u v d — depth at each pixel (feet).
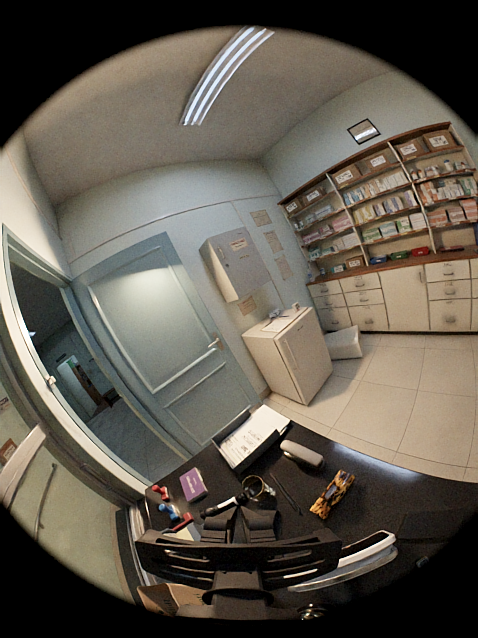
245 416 1.910
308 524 0.631
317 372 5.347
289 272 7.426
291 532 0.616
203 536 0.227
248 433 1.675
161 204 4.612
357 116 2.389
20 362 0.712
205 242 4.765
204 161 5.279
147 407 4.225
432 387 2.876
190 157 4.719
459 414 1.683
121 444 7.278
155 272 4.276
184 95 1.696
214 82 1.427
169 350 4.496
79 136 1.188
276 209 7.176
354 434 3.454
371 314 5.967
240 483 1.181
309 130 4.098
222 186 5.741
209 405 5.049
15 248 0.889
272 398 6.442
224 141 4.478
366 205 4.789
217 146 4.659
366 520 0.457
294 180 6.368
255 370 6.456
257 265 5.468
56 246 2.531
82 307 3.371
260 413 1.883
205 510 0.906
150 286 4.223
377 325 5.952
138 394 4.012
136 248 3.961
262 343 5.163
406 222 3.688
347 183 4.374
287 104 2.839
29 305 5.154
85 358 13.381
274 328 5.099
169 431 4.496
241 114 3.151
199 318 4.896
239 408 5.575
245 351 6.238
